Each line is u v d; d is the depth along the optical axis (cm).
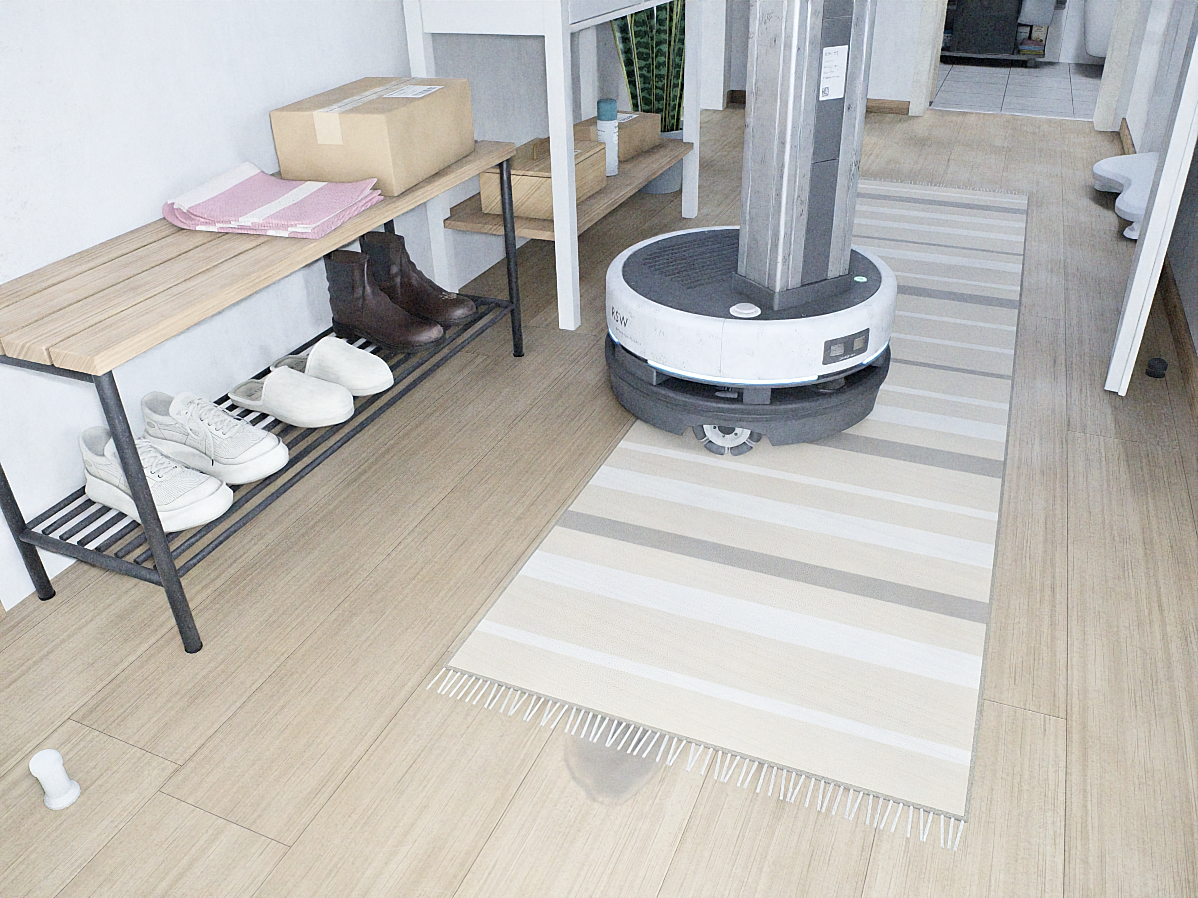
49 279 123.2
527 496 156.7
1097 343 202.2
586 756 109.8
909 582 134.7
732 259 174.7
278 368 155.2
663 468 162.3
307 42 170.0
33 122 123.9
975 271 238.9
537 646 125.4
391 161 147.5
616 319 165.3
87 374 105.0
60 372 106.6
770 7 135.1
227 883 96.2
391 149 146.8
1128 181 276.2
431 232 215.2
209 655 125.7
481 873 96.9
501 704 117.2
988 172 320.3
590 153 220.9
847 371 157.1
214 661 124.7
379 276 186.8
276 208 139.5
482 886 95.6
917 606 130.2
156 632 129.8
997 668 120.2
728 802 103.9
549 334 212.1
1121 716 112.4
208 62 149.8
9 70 119.2
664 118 297.4
